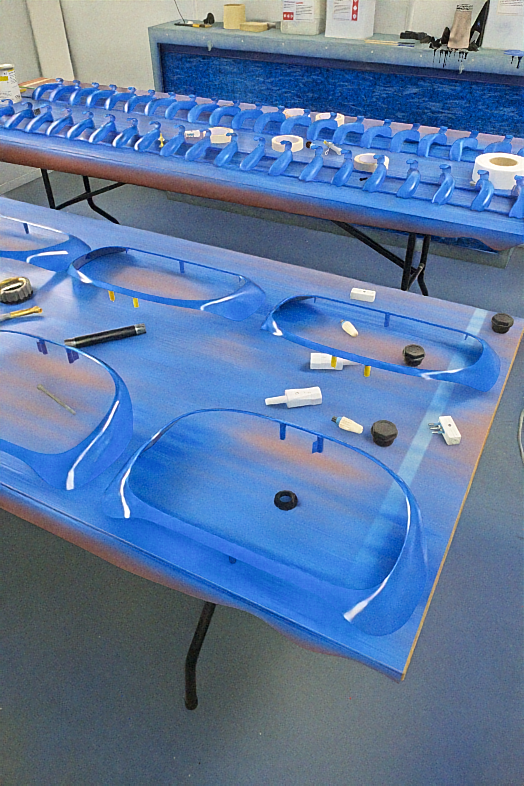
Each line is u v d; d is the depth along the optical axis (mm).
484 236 1540
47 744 1304
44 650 1468
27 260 1329
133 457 855
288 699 1371
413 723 1329
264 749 1291
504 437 2027
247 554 737
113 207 3589
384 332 1166
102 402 1012
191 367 1085
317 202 1707
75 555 1680
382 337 1152
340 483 866
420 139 2091
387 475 877
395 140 1983
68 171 2096
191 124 2263
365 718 1338
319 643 698
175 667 1432
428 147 1943
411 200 1671
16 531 1747
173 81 3258
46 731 1324
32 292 1286
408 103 2763
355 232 2176
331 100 2920
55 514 842
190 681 1296
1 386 1049
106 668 1432
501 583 1597
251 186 1781
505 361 1089
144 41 3471
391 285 2830
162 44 3164
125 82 3685
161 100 2382
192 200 3585
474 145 1988
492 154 1798
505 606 1545
